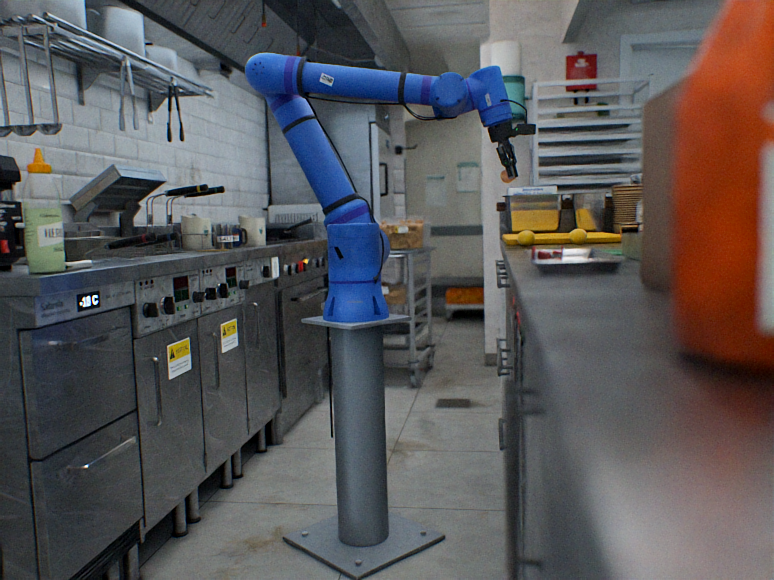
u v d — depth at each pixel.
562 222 3.089
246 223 2.872
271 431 3.115
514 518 0.773
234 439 2.525
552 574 0.689
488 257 4.588
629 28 4.316
